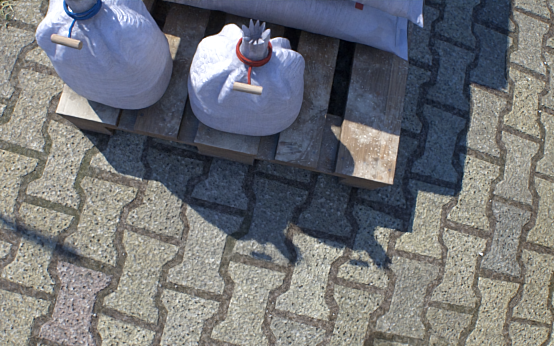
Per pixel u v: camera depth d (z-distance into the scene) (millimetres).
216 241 998
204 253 989
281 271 1010
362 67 963
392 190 1078
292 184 1048
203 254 989
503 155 1145
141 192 994
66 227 953
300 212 1040
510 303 1078
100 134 1001
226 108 747
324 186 1055
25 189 954
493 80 1177
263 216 1022
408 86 1132
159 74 773
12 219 937
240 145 895
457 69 1164
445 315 1045
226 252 999
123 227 975
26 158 964
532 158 1158
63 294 928
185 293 971
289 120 815
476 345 1043
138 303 949
